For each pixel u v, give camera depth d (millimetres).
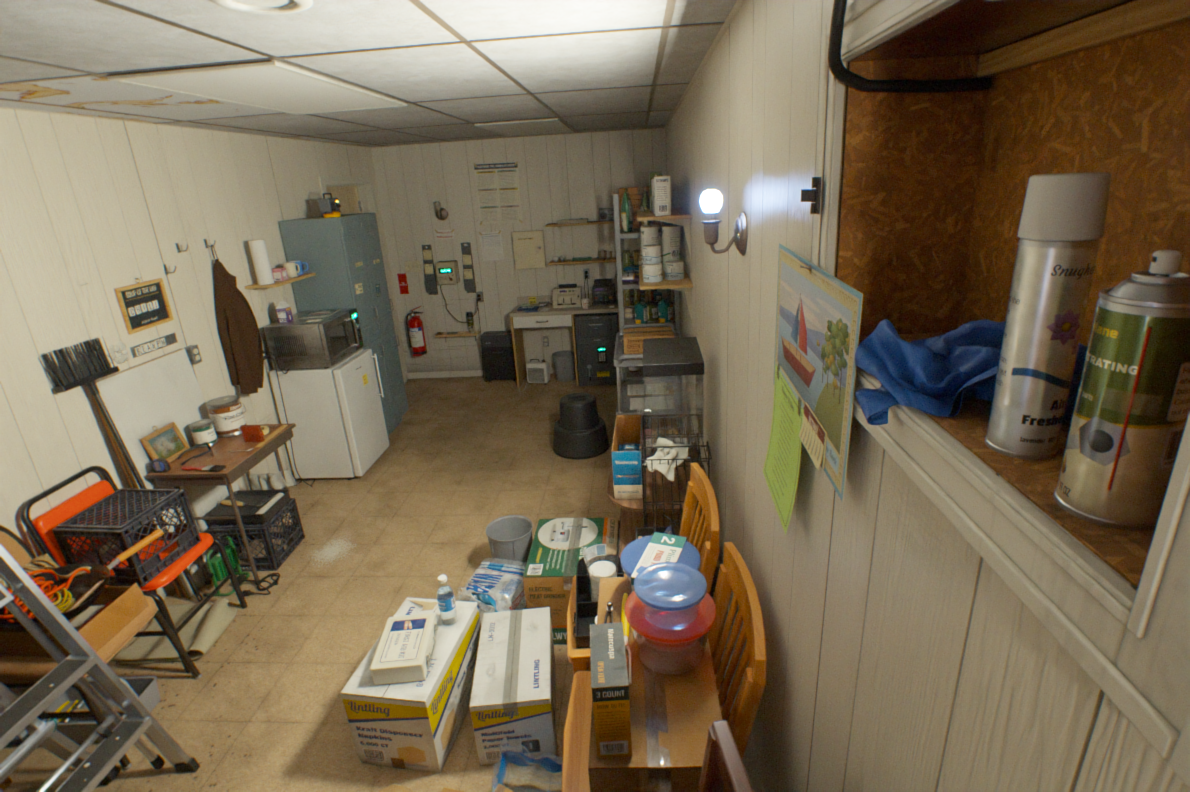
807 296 991
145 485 2875
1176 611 319
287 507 3377
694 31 1854
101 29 1423
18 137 2393
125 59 1733
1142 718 335
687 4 1554
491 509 3752
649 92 3150
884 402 676
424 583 3074
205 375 3421
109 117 2782
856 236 901
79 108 2474
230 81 2086
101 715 2060
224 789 2025
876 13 687
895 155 861
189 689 2461
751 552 1766
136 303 2944
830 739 1016
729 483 2193
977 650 547
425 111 3365
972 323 677
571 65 2274
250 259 3863
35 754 2183
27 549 2285
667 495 2538
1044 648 451
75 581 2253
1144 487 408
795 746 1274
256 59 1846
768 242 1387
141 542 2353
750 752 1762
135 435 2856
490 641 2267
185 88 2152
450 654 2142
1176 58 532
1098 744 396
